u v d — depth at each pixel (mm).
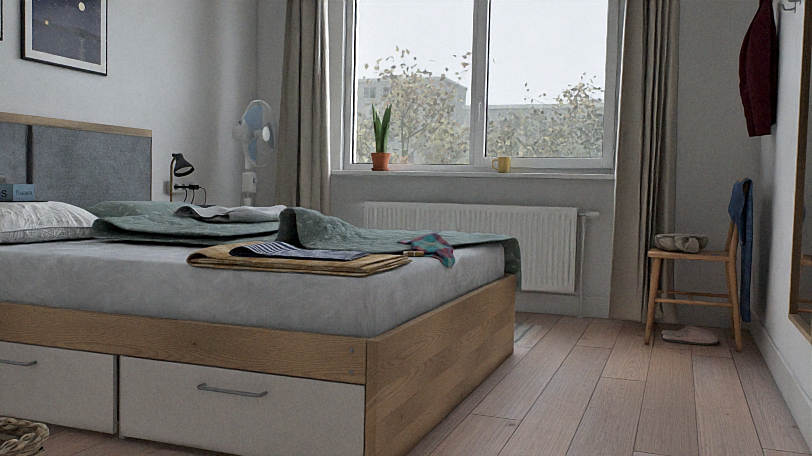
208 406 2044
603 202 4444
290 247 2322
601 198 4447
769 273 3486
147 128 4165
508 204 4640
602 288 4466
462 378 2627
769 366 3225
